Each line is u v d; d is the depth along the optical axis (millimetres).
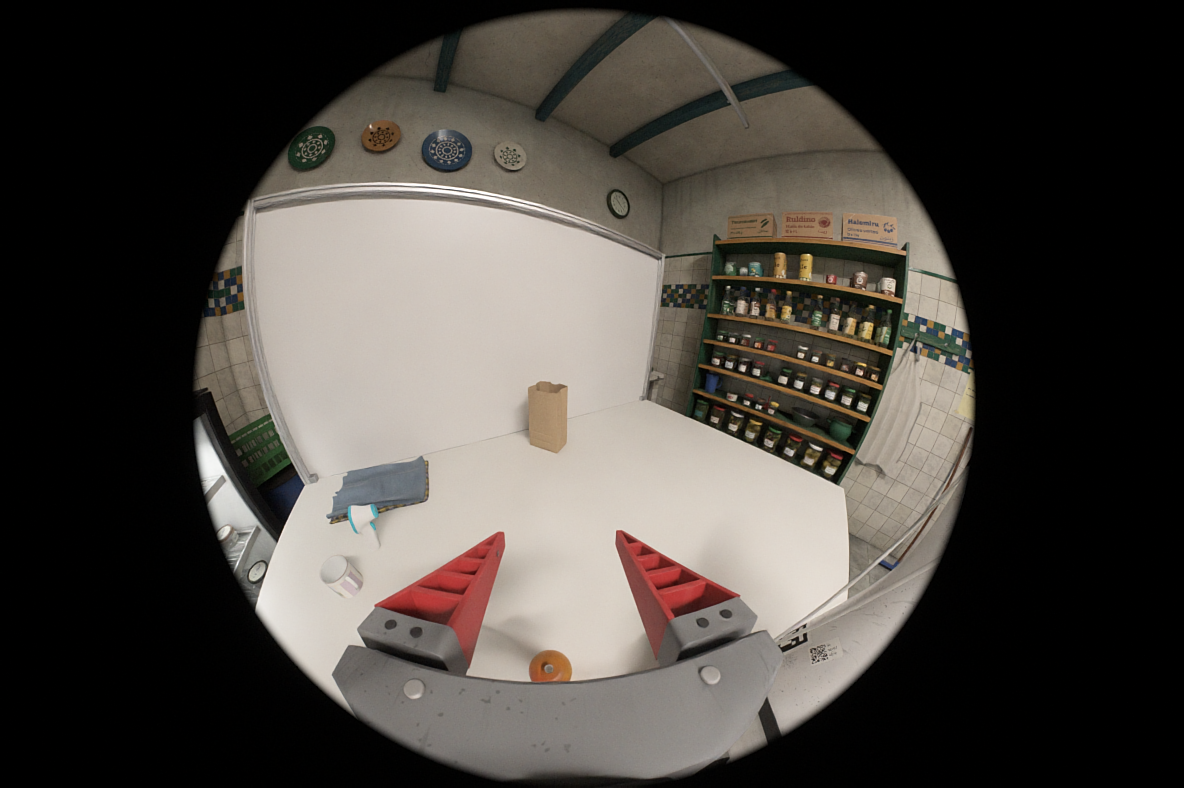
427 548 409
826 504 531
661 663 51
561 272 858
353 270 419
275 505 446
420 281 565
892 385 697
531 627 294
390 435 649
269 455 453
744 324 1581
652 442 977
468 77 474
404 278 530
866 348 783
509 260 716
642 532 527
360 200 341
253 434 383
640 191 1654
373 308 501
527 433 989
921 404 519
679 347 2164
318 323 397
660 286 1221
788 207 988
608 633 292
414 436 710
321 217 285
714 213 1488
